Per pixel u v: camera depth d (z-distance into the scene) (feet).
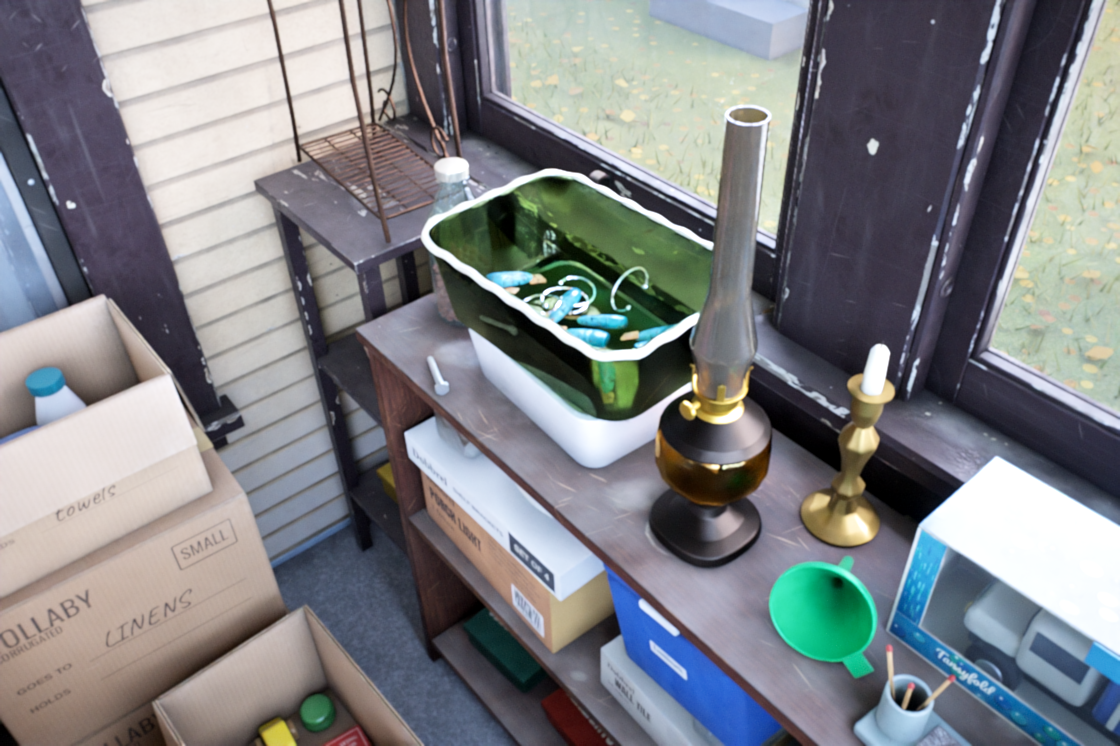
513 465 3.900
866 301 3.626
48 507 4.117
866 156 3.341
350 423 6.782
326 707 5.127
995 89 2.905
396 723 4.418
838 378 3.846
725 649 3.221
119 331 4.772
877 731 2.932
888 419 3.657
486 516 4.621
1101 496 3.339
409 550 5.641
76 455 4.100
